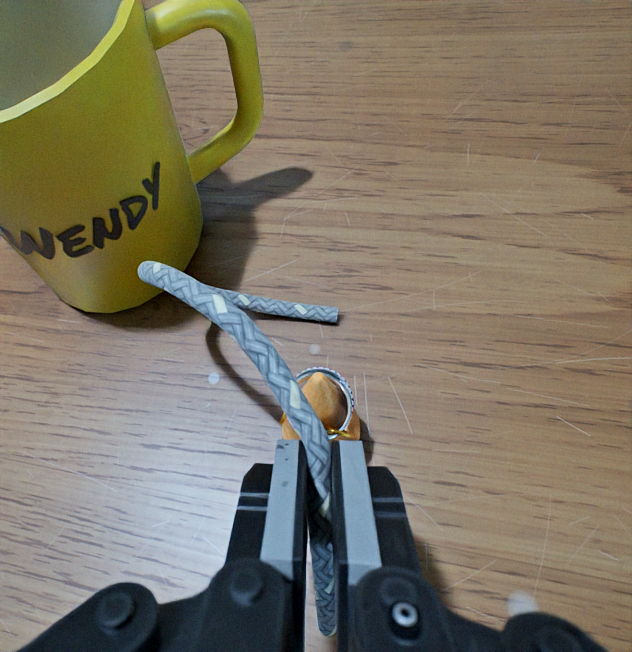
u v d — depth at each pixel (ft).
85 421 0.607
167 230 0.589
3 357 0.669
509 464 0.503
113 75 0.420
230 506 0.533
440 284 0.604
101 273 0.577
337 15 0.865
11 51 0.576
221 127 0.790
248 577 0.229
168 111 0.531
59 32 0.578
